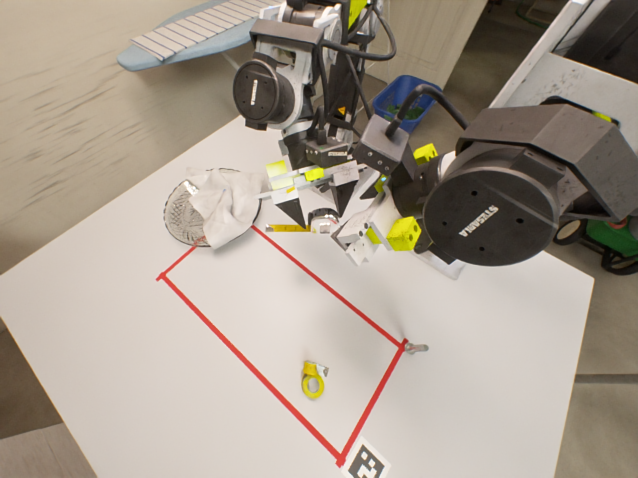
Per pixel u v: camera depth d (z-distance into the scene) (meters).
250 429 0.445
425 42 1.853
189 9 0.977
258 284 0.580
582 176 0.102
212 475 0.413
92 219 0.665
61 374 0.483
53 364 0.492
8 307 0.546
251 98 0.256
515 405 0.468
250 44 1.341
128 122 1.089
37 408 1.026
